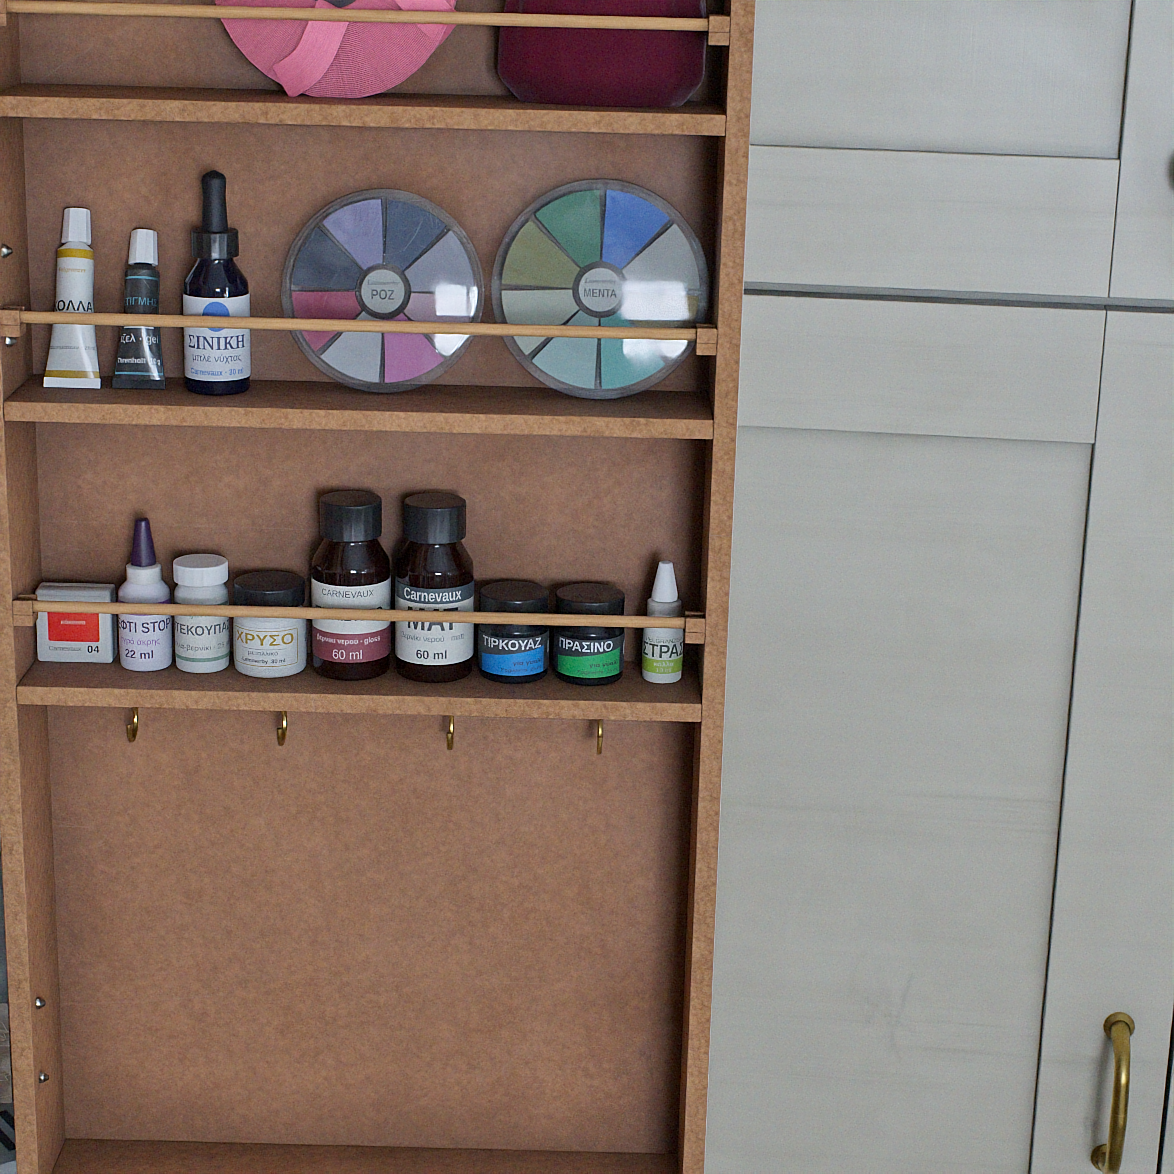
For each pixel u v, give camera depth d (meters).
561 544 1.294
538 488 1.285
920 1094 1.673
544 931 1.359
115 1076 1.387
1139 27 1.448
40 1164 1.334
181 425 1.276
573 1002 1.372
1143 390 1.510
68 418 1.206
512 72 1.189
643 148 1.233
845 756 1.609
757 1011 1.669
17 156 1.220
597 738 1.282
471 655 1.277
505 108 1.163
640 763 1.330
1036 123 1.478
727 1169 1.707
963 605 1.570
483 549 1.295
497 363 1.265
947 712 1.592
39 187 1.240
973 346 1.514
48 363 1.236
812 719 1.604
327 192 1.240
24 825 1.274
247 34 1.185
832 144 1.495
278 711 1.322
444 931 1.360
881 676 1.590
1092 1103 1.652
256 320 1.195
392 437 1.277
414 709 1.249
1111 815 1.592
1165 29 1.447
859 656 1.588
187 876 1.351
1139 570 1.543
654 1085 1.387
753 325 1.525
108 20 1.216
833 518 1.563
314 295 1.237
